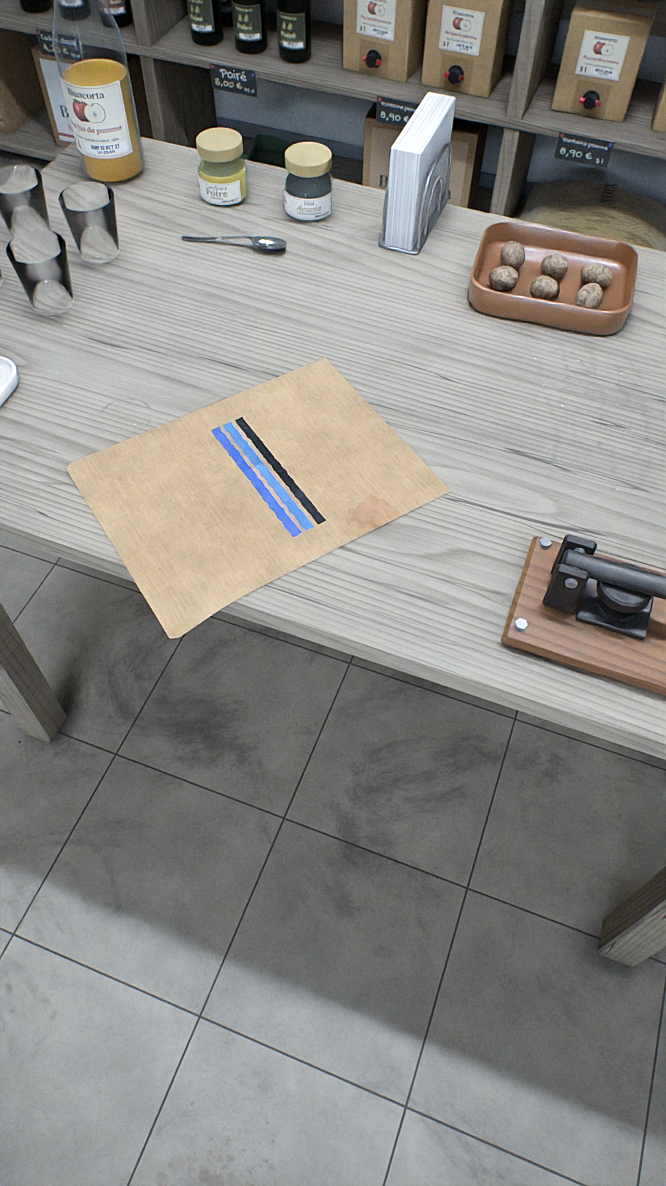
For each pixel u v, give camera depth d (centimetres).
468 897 136.1
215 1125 117.8
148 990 127.5
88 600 168.3
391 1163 115.5
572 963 130.6
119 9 218.9
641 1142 117.3
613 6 185.3
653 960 131.0
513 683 70.7
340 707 155.4
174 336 96.0
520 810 144.6
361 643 73.4
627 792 146.7
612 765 149.6
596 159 198.0
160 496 81.9
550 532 80.2
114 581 171.0
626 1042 124.4
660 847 141.2
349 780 147.3
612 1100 120.2
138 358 93.7
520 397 90.9
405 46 200.9
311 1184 114.0
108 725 152.7
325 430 87.5
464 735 152.5
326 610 74.7
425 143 96.6
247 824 142.5
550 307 95.4
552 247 105.0
